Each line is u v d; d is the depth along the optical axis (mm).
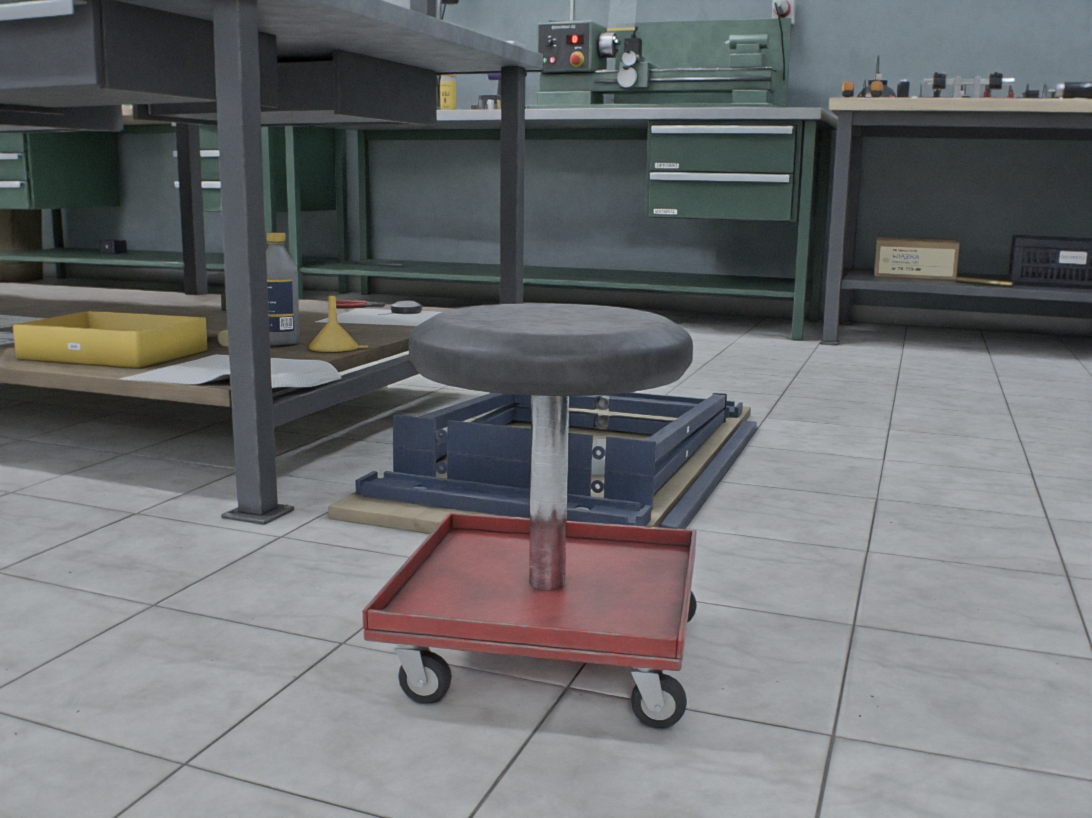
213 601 1386
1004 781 983
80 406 2552
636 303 4712
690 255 4581
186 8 1725
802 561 1571
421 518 1672
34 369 1859
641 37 4306
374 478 1836
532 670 1207
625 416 2267
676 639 1019
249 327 1647
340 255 5119
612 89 4138
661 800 952
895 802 950
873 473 2061
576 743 1049
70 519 1705
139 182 5556
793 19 4171
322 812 924
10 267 5534
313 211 5209
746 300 4532
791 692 1161
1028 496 1917
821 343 3732
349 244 5176
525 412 2328
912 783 981
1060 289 3521
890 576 1513
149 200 5557
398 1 2059
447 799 949
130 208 5614
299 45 2213
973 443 2316
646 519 1650
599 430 2285
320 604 1384
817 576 1511
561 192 4729
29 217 5592
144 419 2424
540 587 1193
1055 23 3879
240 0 1534
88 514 1732
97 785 954
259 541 1621
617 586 1206
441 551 1311
